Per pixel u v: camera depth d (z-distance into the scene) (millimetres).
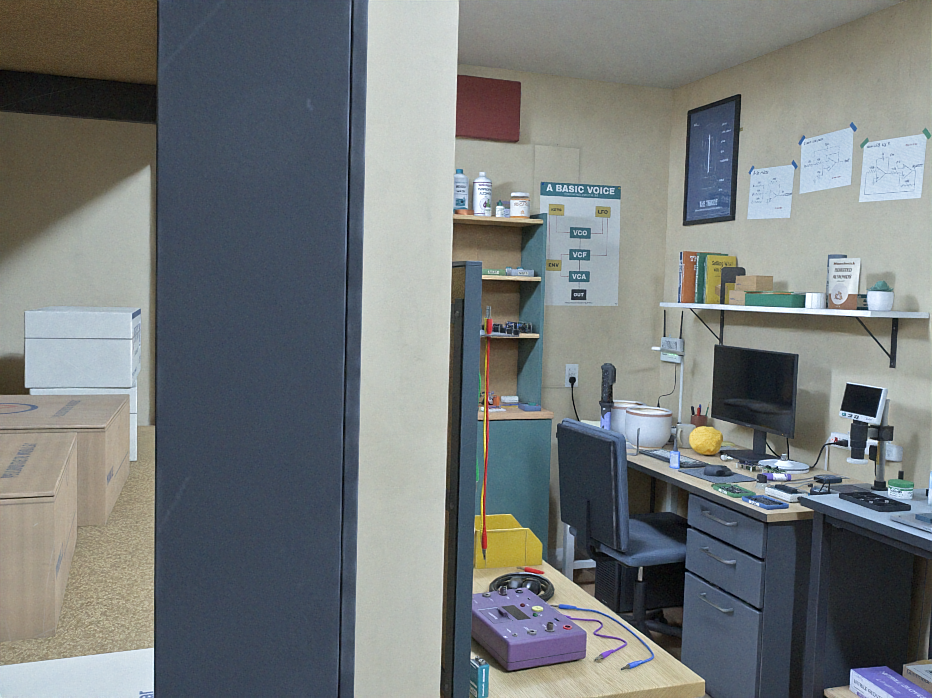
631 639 1326
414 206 998
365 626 1015
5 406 587
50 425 517
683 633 3069
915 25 2948
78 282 888
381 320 995
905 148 2985
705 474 3120
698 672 2981
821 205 3369
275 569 152
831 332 3315
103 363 701
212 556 149
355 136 151
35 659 339
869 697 2507
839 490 2887
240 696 152
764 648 2695
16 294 870
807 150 3444
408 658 1036
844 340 3251
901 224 3001
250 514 150
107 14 641
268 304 149
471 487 1059
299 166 149
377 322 993
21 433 513
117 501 585
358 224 153
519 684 1163
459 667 1072
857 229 3192
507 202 4123
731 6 3103
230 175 145
